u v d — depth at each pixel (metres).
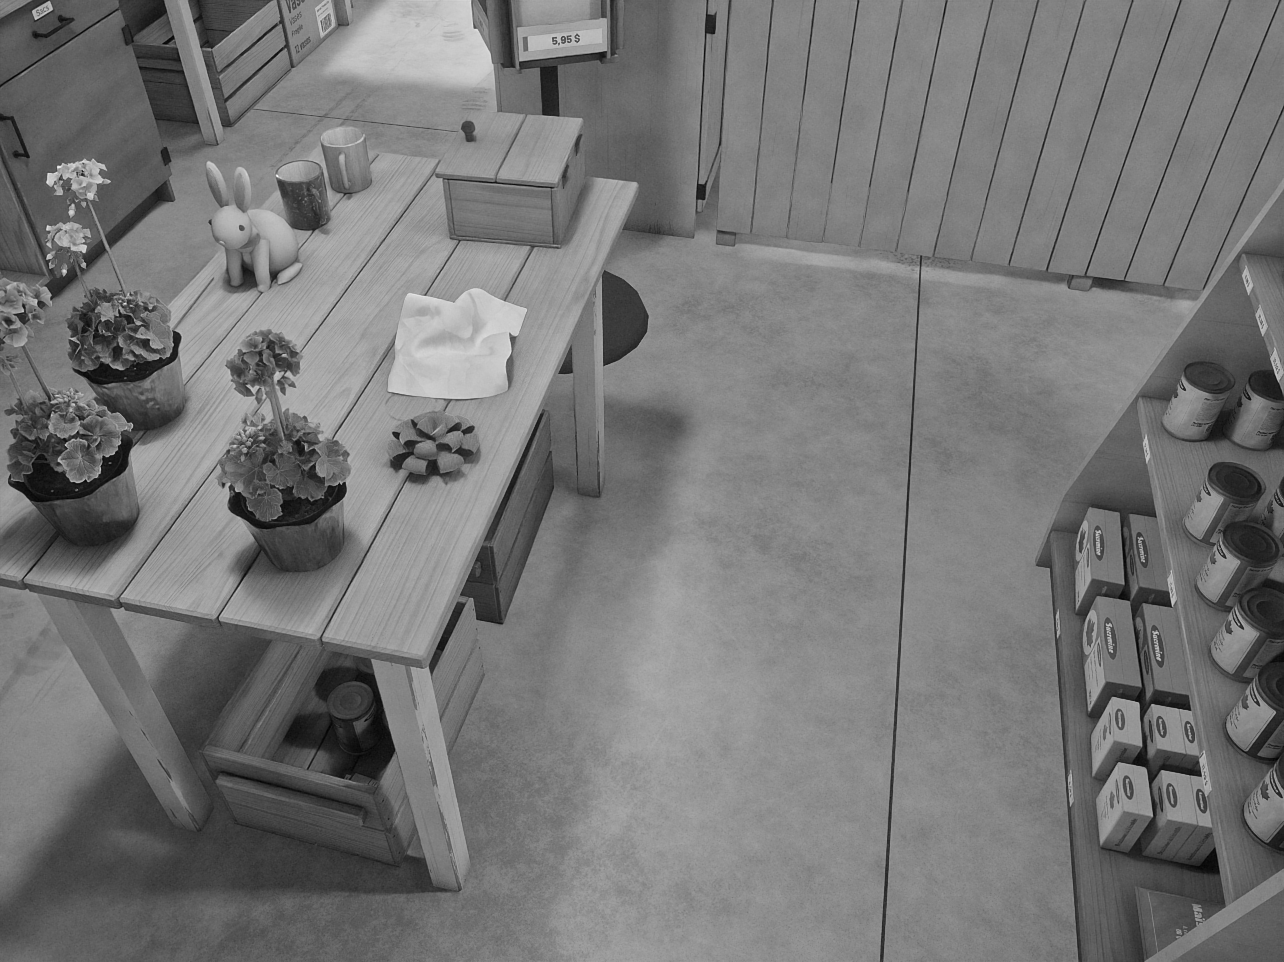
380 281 1.786
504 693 2.101
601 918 1.780
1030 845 1.881
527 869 1.840
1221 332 1.877
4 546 1.348
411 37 4.448
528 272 1.810
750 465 2.582
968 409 2.742
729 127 3.014
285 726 2.004
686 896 1.809
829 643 2.198
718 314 3.033
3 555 1.337
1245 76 2.628
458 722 2.015
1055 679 2.138
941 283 3.160
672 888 1.819
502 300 1.754
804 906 1.798
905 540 2.410
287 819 1.821
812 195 3.100
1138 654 1.962
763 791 1.953
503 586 2.179
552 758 1.998
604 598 2.278
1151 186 2.866
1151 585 2.018
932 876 1.838
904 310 3.057
